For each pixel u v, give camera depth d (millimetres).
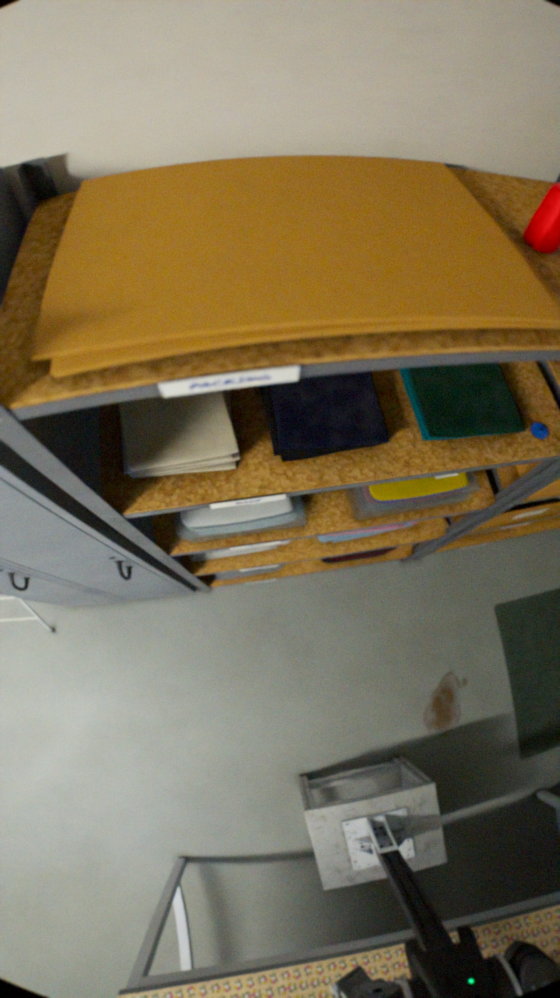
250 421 843
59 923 1403
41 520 719
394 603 2013
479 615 1992
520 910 929
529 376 898
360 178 503
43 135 448
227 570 1544
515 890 1477
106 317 402
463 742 1776
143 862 1526
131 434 772
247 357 419
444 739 1785
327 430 795
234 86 435
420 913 757
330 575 2055
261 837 1605
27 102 404
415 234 457
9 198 499
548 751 1735
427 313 410
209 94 441
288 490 797
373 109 488
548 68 438
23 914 1410
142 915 1428
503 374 862
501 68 434
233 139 527
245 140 532
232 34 376
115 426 836
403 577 2055
